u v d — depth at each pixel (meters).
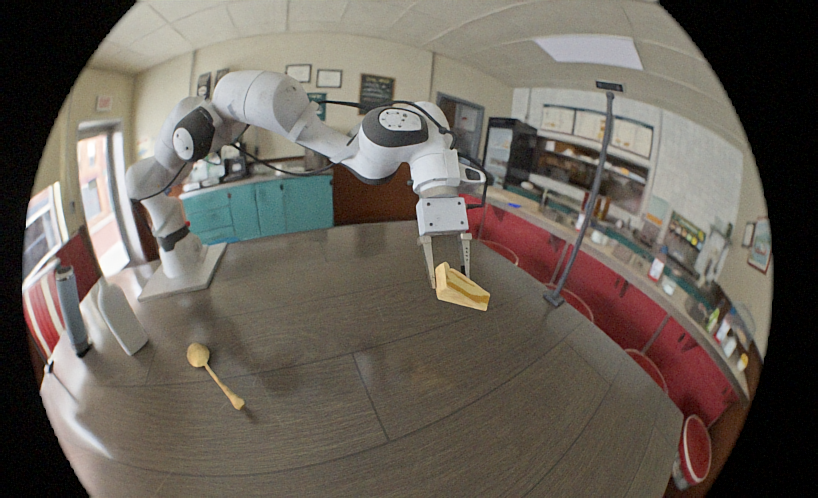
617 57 0.670
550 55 1.349
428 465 0.235
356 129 0.393
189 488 0.119
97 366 0.158
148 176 0.305
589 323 0.497
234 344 0.365
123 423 0.124
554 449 0.232
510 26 1.115
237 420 0.243
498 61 2.042
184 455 0.158
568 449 0.225
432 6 1.080
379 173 0.401
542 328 0.480
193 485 0.127
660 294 0.542
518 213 1.324
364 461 0.235
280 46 1.495
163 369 0.261
